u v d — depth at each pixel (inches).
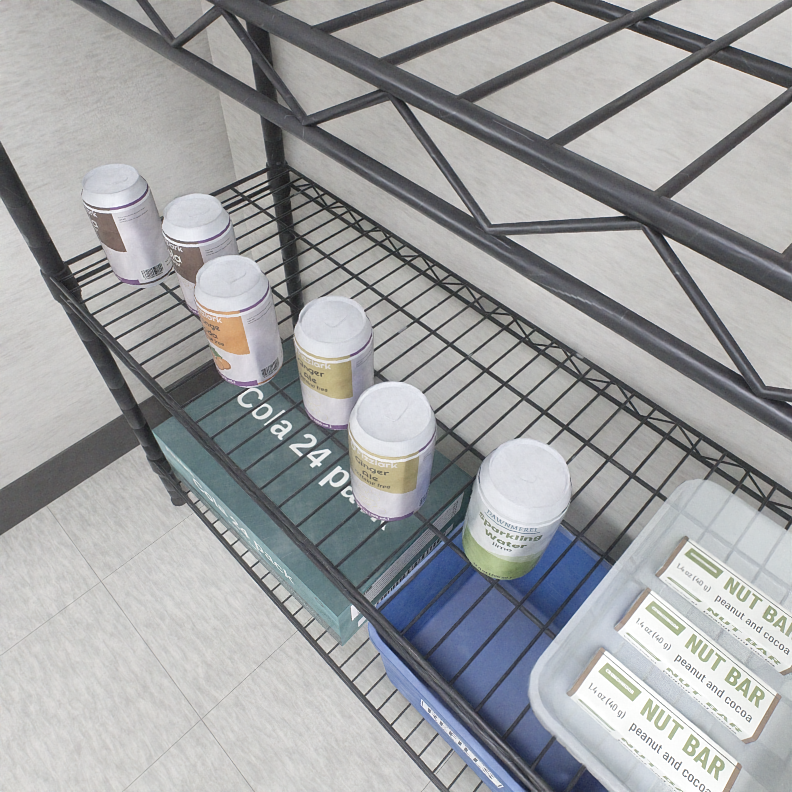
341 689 37.16
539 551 17.19
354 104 6.05
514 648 32.85
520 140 4.85
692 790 14.95
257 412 35.83
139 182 23.49
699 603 18.17
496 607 34.20
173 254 22.59
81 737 35.07
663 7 6.78
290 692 36.96
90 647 38.15
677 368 4.98
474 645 32.88
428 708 26.74
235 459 33.80
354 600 19.30
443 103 5.19
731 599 17.98
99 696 36.44
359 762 34.80
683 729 15.79
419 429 16.70
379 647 25.23
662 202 4.33
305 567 30.10
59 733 35.15
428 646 32.77
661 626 17.42
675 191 4.48
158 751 34.78
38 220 25.09
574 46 5.96
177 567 41.55
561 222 5.08
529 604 34.32
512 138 4.88
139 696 36.52
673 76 5.67
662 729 15.77
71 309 28.62
